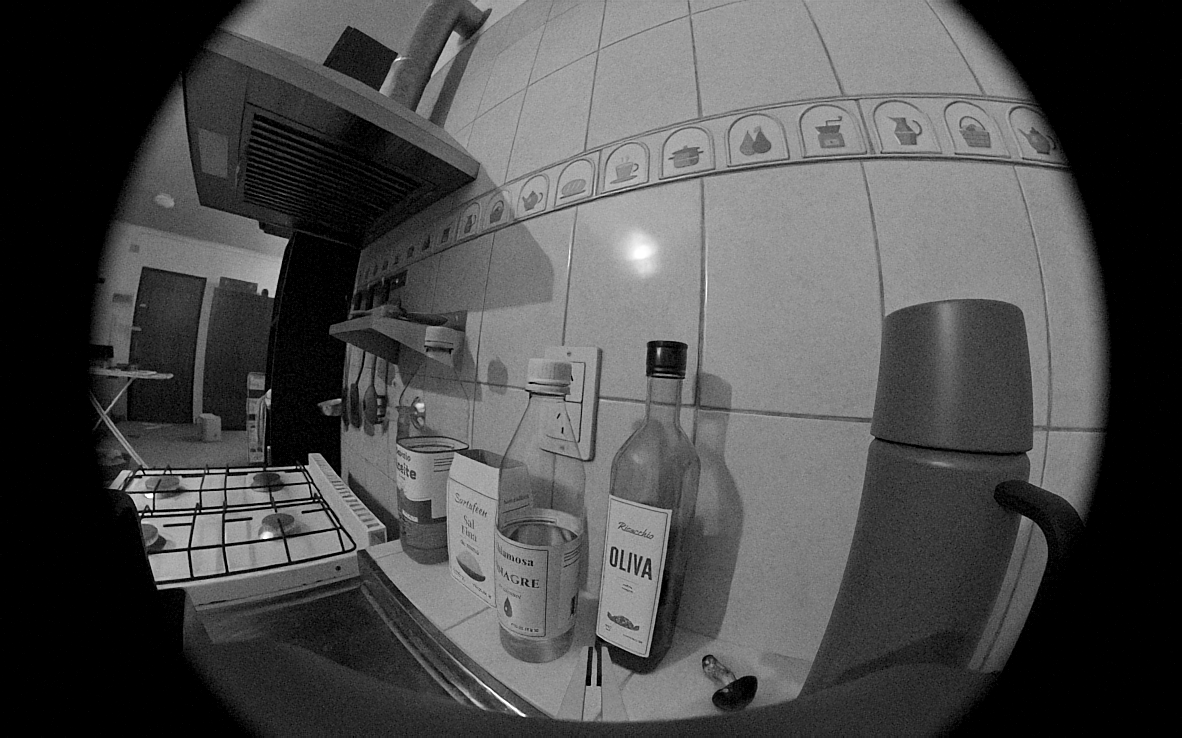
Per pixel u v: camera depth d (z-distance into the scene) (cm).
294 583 28.6
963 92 13.9
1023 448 7.0
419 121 44.9
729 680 16.7
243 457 219.3
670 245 30.0
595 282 34.3
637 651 19.8
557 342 36.3
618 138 34.4
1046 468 10.9
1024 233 12.5
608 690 8.2
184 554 20.6
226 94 19.1
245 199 44.3
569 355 34.4
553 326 36.9
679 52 30.7
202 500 33.7
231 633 14.0
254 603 18.7
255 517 36.9
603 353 33.0
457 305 48.0
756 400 24.8
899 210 18.9
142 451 136.5
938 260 17.2
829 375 21.9
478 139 52.0
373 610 25.7
